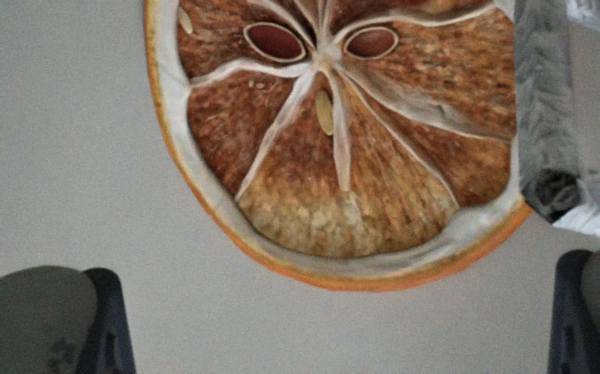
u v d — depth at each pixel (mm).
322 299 175
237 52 168
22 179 187
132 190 181
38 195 186
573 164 82
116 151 180
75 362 117
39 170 185
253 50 167
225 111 171
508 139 158
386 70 162
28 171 186
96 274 125
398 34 160
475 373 171
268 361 181
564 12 92
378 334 174
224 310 181
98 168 181
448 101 160
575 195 84
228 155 172
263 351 181
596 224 86
